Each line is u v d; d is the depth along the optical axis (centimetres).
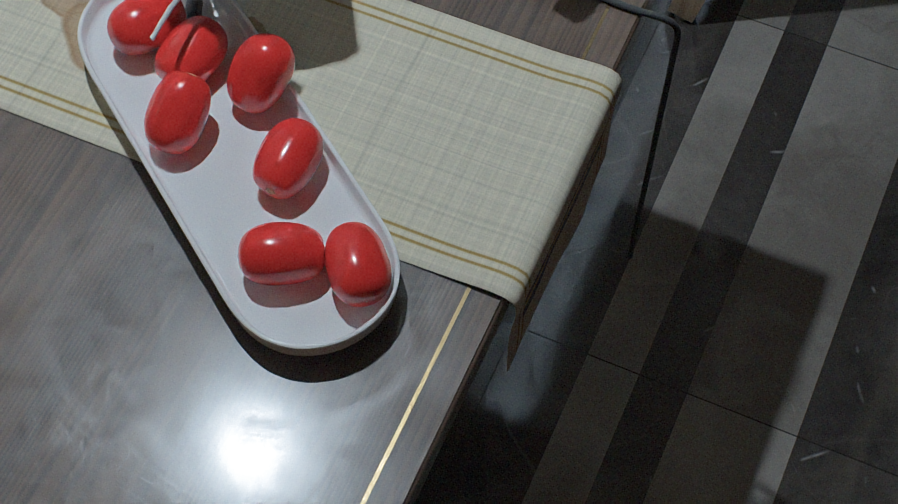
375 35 140.3
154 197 132.1
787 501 199.3
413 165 133.8
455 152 134.4
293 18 141.2
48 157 133.9
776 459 202.0
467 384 125.3
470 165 133.8
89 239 130.1
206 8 139.4
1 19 140.9
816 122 227.3
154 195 132.2
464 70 138.6
